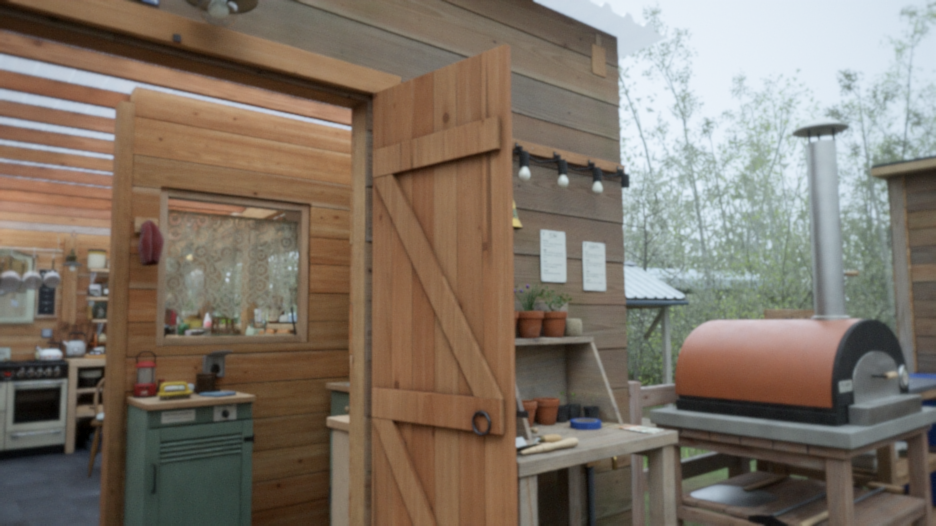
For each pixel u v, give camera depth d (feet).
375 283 6.910
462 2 8.226
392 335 6.683
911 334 15.348
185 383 10.579
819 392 8.241
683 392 9.690
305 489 12.842
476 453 5.842
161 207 11.598
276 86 6.761
